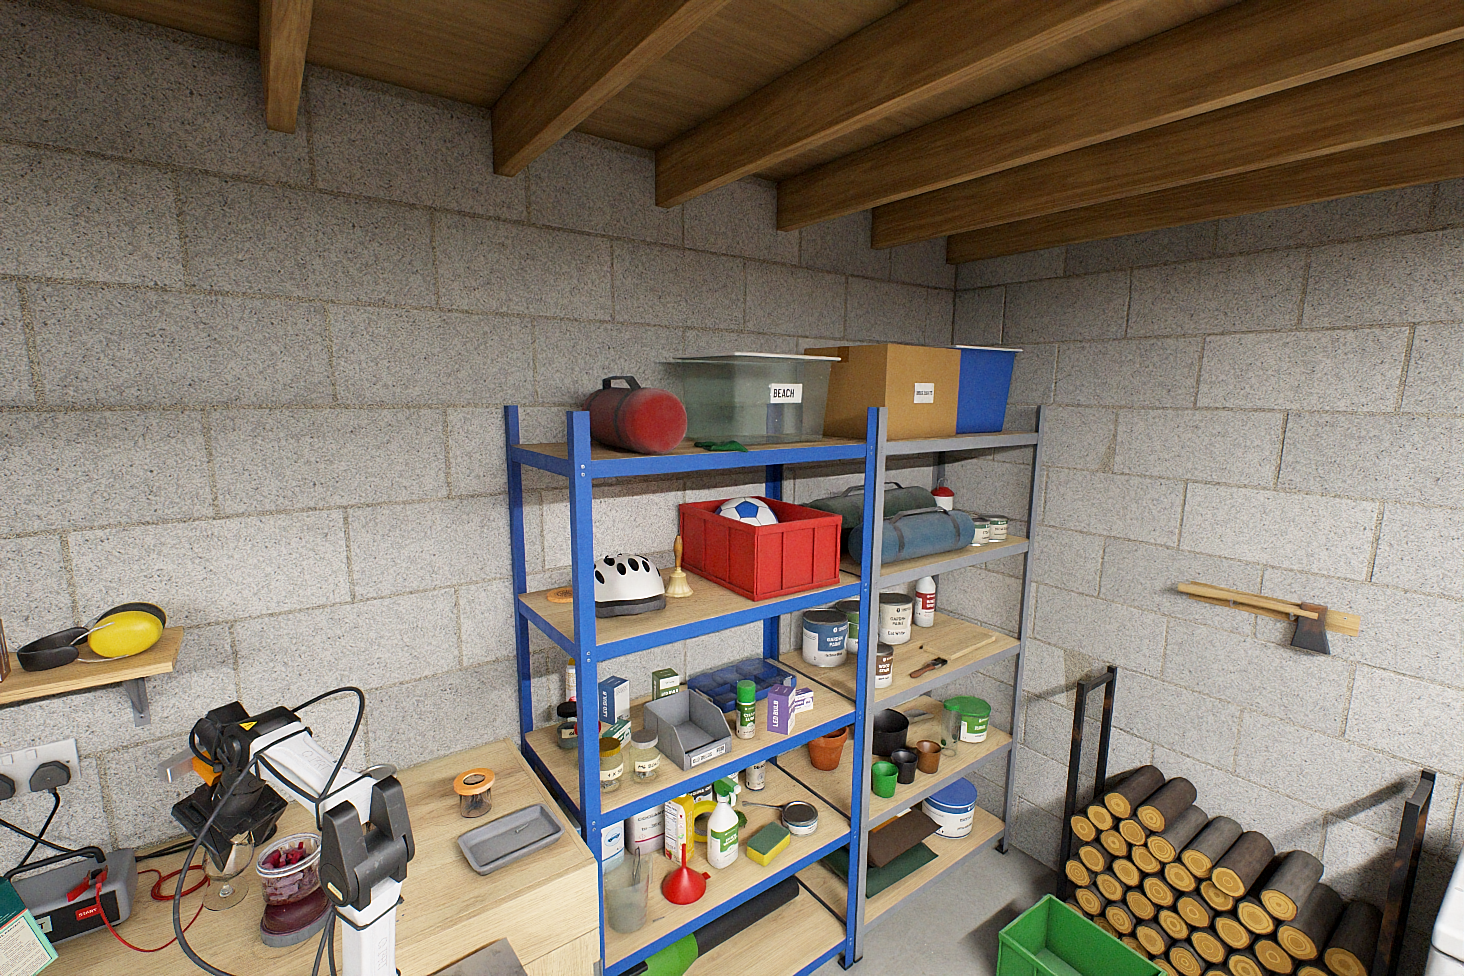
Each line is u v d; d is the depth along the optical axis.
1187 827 1.969
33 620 1.191
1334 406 1.746
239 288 1.300
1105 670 2.297
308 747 0.882
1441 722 1.636
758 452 1.579
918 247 2.480
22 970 0.942
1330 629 1.789
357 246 1.408
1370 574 1.720
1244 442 1.913
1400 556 1.669
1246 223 1.862
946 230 2.070
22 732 1.202
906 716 2.652
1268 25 1.056
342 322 1.412
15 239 1.115
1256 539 1.911
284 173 1.320
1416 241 1.597
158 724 1.318
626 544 1.904
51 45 1.108
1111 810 2.031
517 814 1.413
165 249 1.229
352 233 1.400
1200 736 2.075
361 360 1.443
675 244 1.865
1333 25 0.995
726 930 1.986
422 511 1.560
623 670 1.956
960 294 2.627
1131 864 2.013
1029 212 1.848
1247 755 1.978
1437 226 1.568
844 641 2.249
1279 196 1.741
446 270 1.519
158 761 1.327
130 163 1.186
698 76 1.359
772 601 1.686
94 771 1.269
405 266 1.468
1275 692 1.907
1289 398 1.820
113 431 1.220
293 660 1.443
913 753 2.281
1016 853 2.617
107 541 1.236
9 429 1.140
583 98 1.139
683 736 1.773
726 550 1.769
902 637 2.441
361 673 1.529
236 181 1.275
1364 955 1.603
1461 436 1.565
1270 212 1.816
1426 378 1.604
